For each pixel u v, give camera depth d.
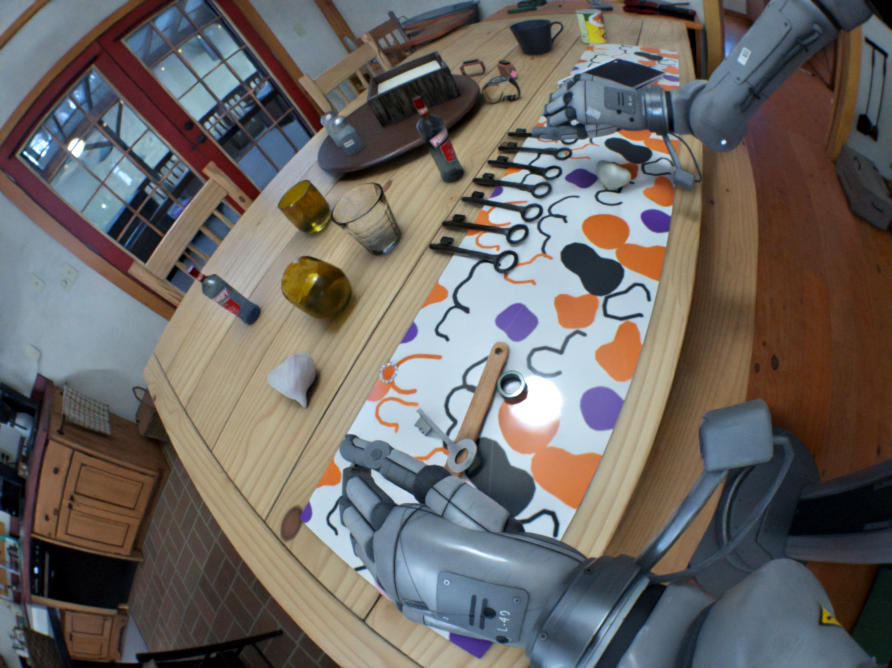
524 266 0.396
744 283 0.528
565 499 0.269
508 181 0.462
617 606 0.082
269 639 0.987
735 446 0.075
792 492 0.486
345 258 0.543
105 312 1.506
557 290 0.364
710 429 0.081
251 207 0.855
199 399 0.551
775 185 0.957
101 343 1.524
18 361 1.006
